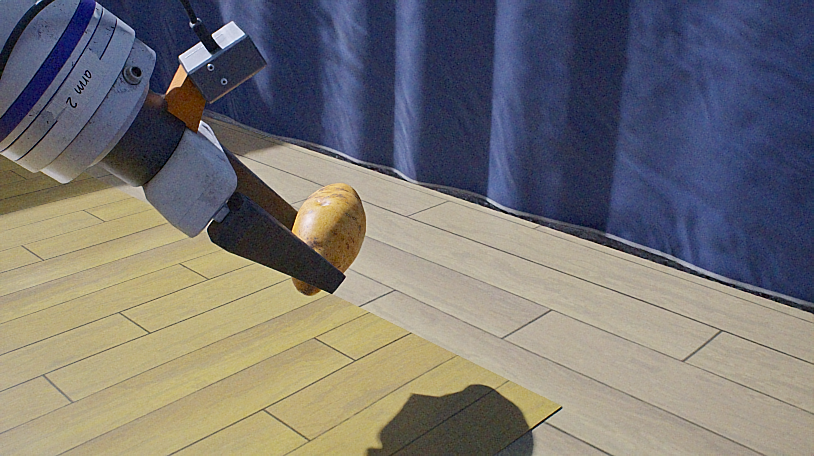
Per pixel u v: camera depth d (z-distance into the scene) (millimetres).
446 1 917
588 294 742
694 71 747
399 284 759
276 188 999
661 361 637
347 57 1059
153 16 1384
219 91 482
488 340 665
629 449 537
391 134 1046
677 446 540
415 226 889
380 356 639
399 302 725
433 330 680
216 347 650
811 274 713
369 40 1020
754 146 716
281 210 598
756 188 724
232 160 570
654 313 710
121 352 642
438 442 540
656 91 779
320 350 647
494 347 655
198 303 719
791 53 674
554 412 574
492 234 870
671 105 772
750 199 731
